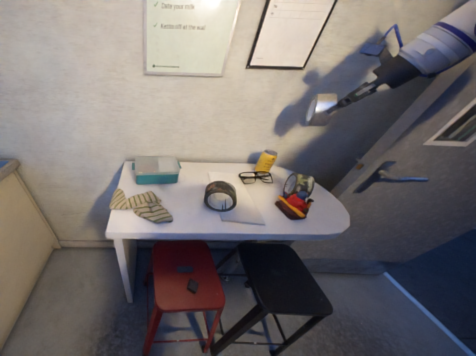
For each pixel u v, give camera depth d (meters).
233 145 0.843
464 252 1.473
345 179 0.772
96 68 0.637
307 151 0.867
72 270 1.264
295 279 0.668
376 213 0.860
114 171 0.939
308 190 0.597
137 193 0.673
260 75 0.655
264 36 0.577
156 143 0.833
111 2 0.529
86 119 0.757
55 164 0.907
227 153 0.871
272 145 0.844
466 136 0.613
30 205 1.037
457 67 0.493
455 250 1.487
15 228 0.924
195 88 0.682
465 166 0.675
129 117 0.753
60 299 1.113
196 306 0.587
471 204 0.802
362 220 0.897
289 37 0.579
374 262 1.165
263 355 0.928
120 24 0.561
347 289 1.209
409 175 0.710
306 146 0.849
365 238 0.996
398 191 0.765
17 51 0.604
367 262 1.168
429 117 0.563
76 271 1.259
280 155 0.881
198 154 0.874
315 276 1.276
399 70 0.410
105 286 1.183
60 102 0.712
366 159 0.698
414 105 0.573
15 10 0.539
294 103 0.720
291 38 0.580
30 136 0.806
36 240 1.097
